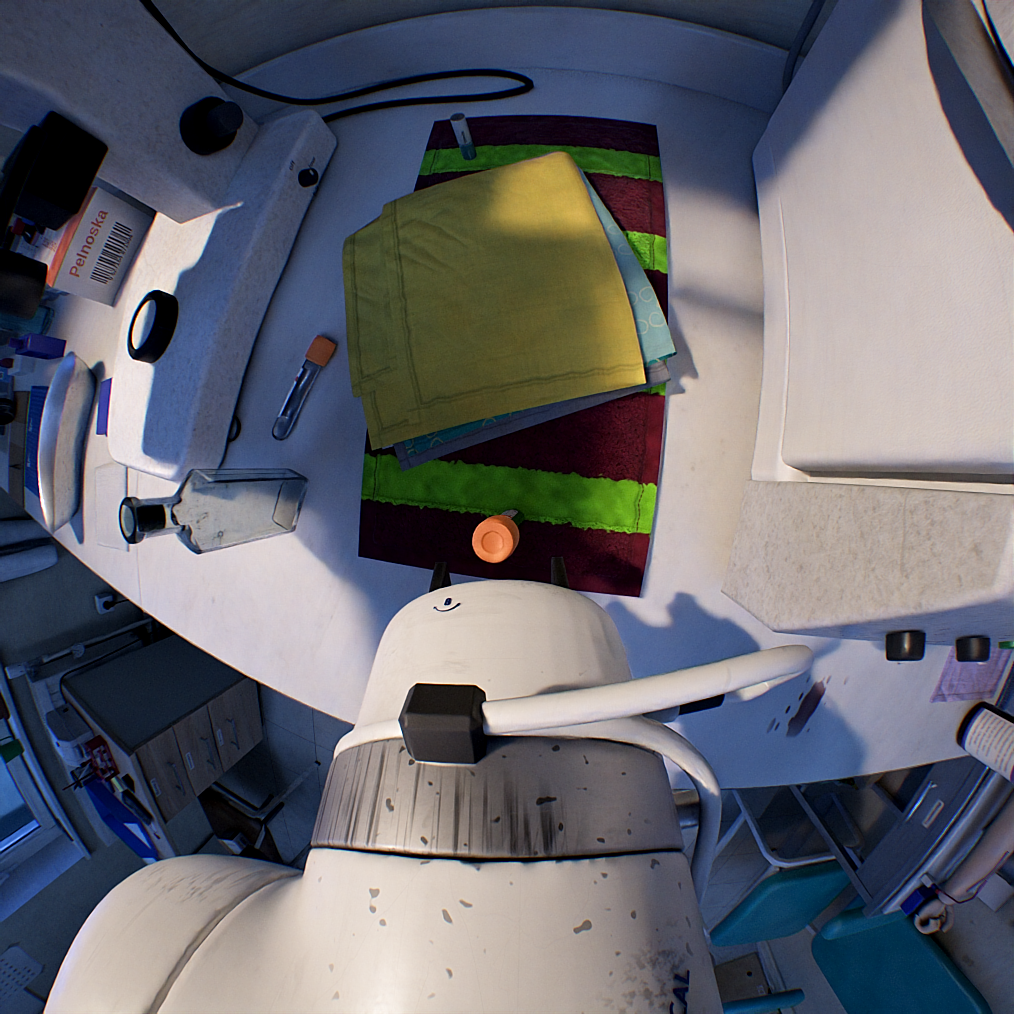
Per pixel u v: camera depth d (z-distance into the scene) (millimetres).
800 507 133
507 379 206
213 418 220
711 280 195
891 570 74
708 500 208
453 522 226
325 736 1324
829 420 116
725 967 1162
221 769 1008
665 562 215
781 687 208
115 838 717
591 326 191
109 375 279
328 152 206
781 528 146
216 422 224
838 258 99
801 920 586
